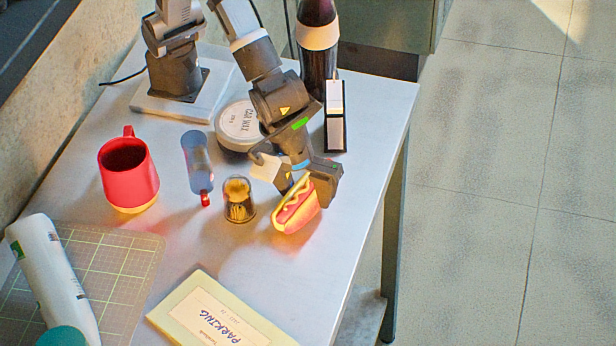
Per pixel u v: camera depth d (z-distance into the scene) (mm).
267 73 1276
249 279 1386
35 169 1535
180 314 1340
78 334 1099
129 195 1440
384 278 2063
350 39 2823
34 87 1479
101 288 1383
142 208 1473
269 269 1396
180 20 1512
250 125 1541
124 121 1618
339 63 2913
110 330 1335
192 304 1350
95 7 1613
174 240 1440
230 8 1272
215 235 1443
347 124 1591
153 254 1421
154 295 1374
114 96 1660
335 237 1431
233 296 1356
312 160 1382
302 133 1332
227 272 1396
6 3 868
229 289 1375
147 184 1445
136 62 1718
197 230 1451
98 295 1375
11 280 1400
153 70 1609
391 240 1948
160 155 1561
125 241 1439
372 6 2700
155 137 1589
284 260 1406
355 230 1439
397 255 1983
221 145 1554
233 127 1540
